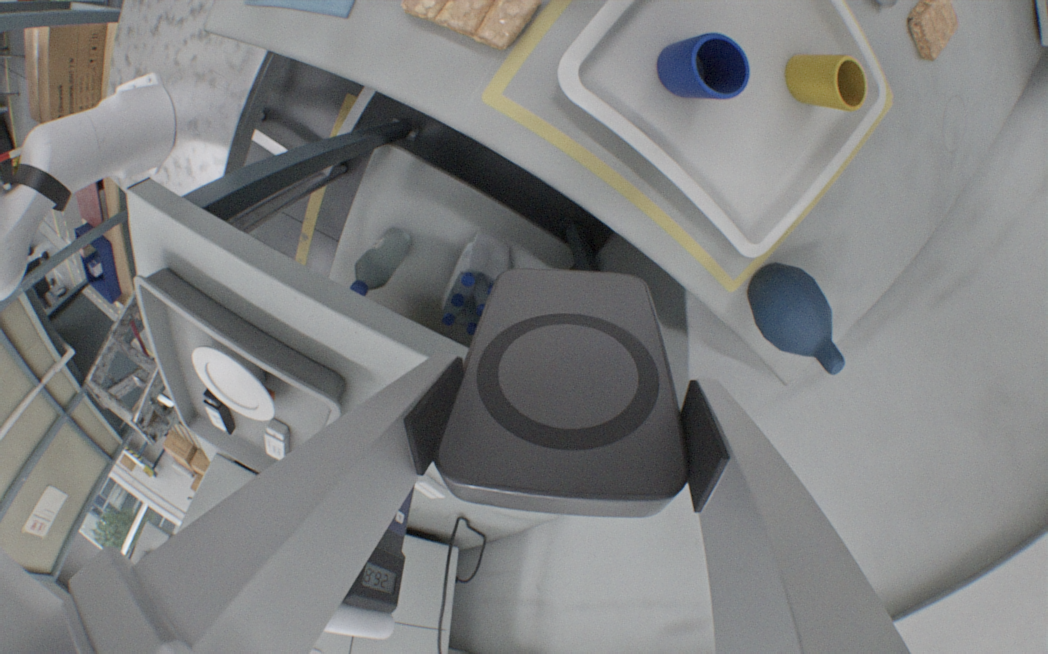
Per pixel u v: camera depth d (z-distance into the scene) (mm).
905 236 154
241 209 297
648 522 383
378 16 113
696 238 192
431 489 424
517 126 157
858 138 107
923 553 78
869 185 139
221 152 310
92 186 538
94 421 751
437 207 829
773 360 260
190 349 285
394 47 126
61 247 905
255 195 312
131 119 185
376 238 888
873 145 119
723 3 92
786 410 288
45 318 401
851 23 62
